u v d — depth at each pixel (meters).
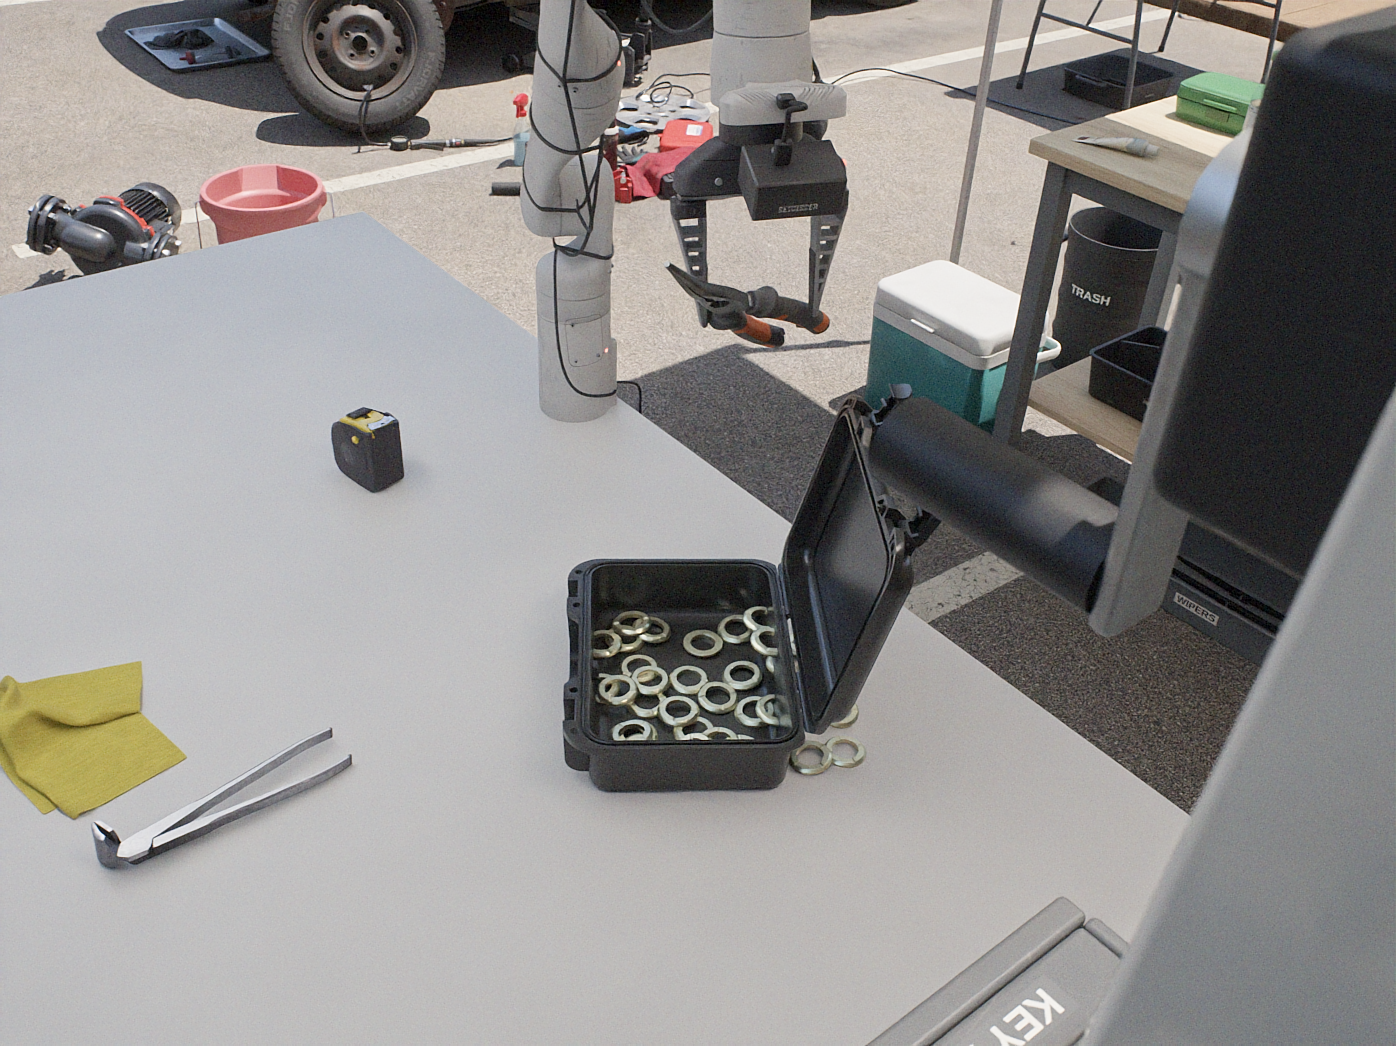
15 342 1.818
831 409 3.433
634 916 1.097
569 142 1.410
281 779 1.201
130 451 1.616
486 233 4.218
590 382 1.684
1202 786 2.416
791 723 1.191
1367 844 0.138
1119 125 2.712
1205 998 0.165
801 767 1.233
